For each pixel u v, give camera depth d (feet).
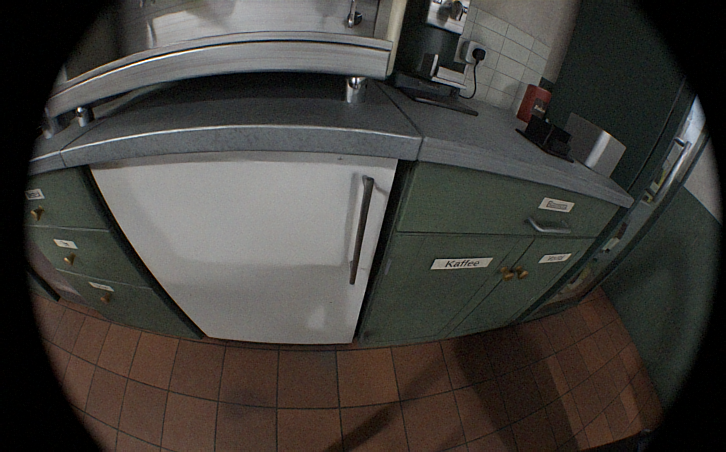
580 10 1.513
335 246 1.429
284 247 1.378
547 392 2.581
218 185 1.011
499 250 1.607
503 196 1.243
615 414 2.024
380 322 2.171
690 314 1.821
